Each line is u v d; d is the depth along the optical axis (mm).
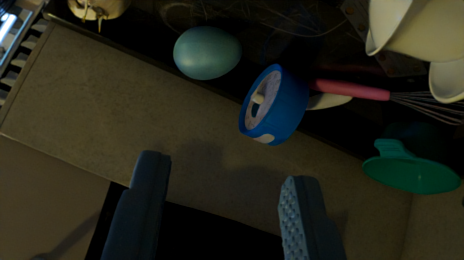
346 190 541
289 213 127
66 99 436
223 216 471
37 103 423
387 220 556
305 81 425
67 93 437
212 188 474
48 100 428
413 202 576
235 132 501
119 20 453
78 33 457
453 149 428
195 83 487
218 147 488
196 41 376
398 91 403
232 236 438
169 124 473
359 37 342
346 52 371
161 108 474
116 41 449
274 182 505
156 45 466
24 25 2317
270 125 399
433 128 429
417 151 411
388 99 391
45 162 422
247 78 495
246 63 459
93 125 441
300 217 116
